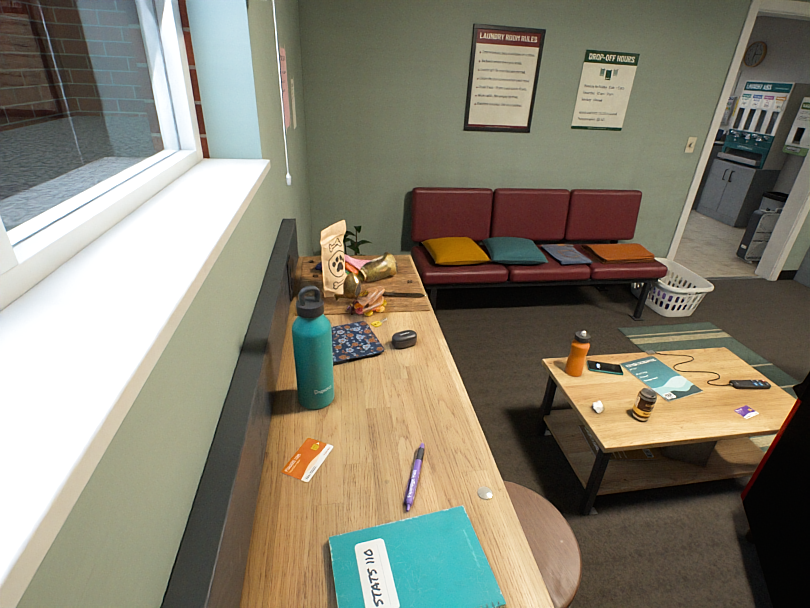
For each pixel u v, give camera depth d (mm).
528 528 981
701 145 3367
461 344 2885
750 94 5404
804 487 1379
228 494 540
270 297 993
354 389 940
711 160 6006
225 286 718
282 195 1518
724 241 5093
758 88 5294
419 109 2904
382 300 1185
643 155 3325
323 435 820
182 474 499
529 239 3167
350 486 723
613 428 1654
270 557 612
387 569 596
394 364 1027
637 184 3430
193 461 537
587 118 3117
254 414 693
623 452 1928
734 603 1519
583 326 3176
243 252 864
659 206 3555
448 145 3046
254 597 565
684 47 3003
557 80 2966
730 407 1796
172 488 469
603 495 1894
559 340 2991
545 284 3024
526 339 2981
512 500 1042
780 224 3989
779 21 5332
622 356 2089
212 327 638
